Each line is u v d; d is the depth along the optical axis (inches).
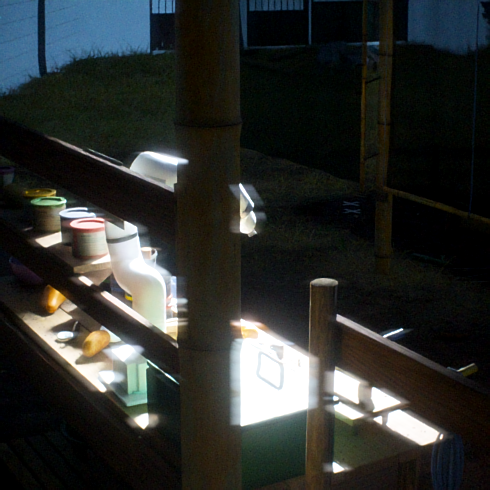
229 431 62.94
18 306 120.11
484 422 60.32
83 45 723.80
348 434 88.40
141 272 95.50
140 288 94.80
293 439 80.19
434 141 205.74
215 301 60.28
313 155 243.98
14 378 175.61
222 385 61.84
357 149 228.94
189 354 61.47
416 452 86.03
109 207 88.55
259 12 255.18
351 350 71.33
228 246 59.80
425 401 64.96
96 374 101.05
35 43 657.78
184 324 61.34
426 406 64.94
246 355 90.35
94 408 96.58
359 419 85.55
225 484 63.70
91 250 100.63
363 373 70.46
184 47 56.81
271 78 254.81
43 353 109.18
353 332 70.83
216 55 56.59
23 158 106.82
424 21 203.10
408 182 215.47
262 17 254.33
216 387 61.75
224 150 58.14
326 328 70.95
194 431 62.77
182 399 63.08
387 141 222.65
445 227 259.26
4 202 123.17
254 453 78.48
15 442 132.13
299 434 80.39
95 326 113.90
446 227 258.93
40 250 106.55
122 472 92.82
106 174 88.13
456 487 67.27
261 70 258.17
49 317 116.59
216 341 60.93
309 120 243.33
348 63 227.08
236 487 64.43
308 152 245.58
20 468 125.34
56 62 645.00
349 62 226.71
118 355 97.13
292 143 250.96
